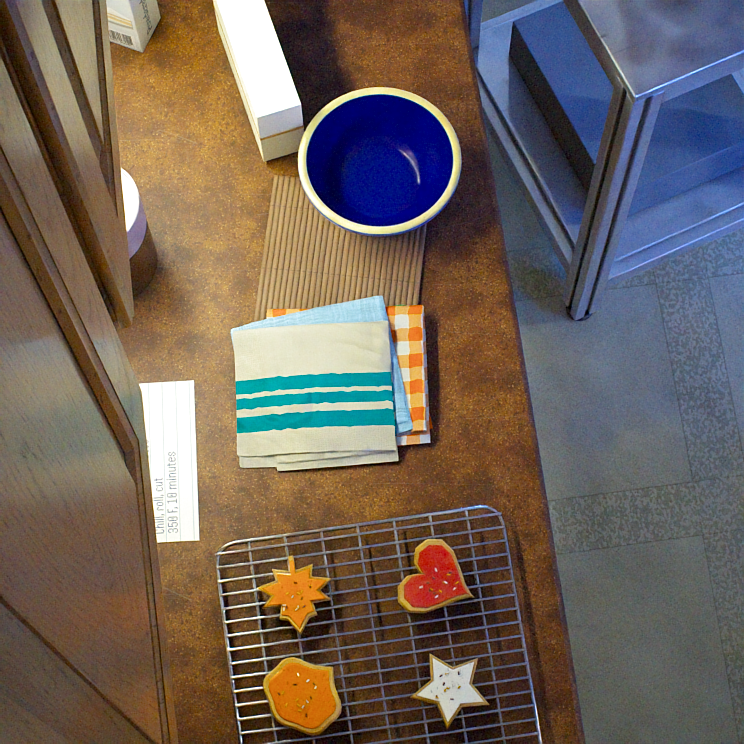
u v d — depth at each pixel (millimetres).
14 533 677
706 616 2584
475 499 1701
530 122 2651
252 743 1636
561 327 2716
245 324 1755
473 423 1722
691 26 2029
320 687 1624
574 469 2651
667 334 2711
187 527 1695
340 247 1772
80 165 1036
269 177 1800
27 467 727
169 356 1746
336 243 1774
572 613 2588
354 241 1774
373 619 1668
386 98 1751
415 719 1641
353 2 1857
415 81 1829
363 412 1708
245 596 1676
